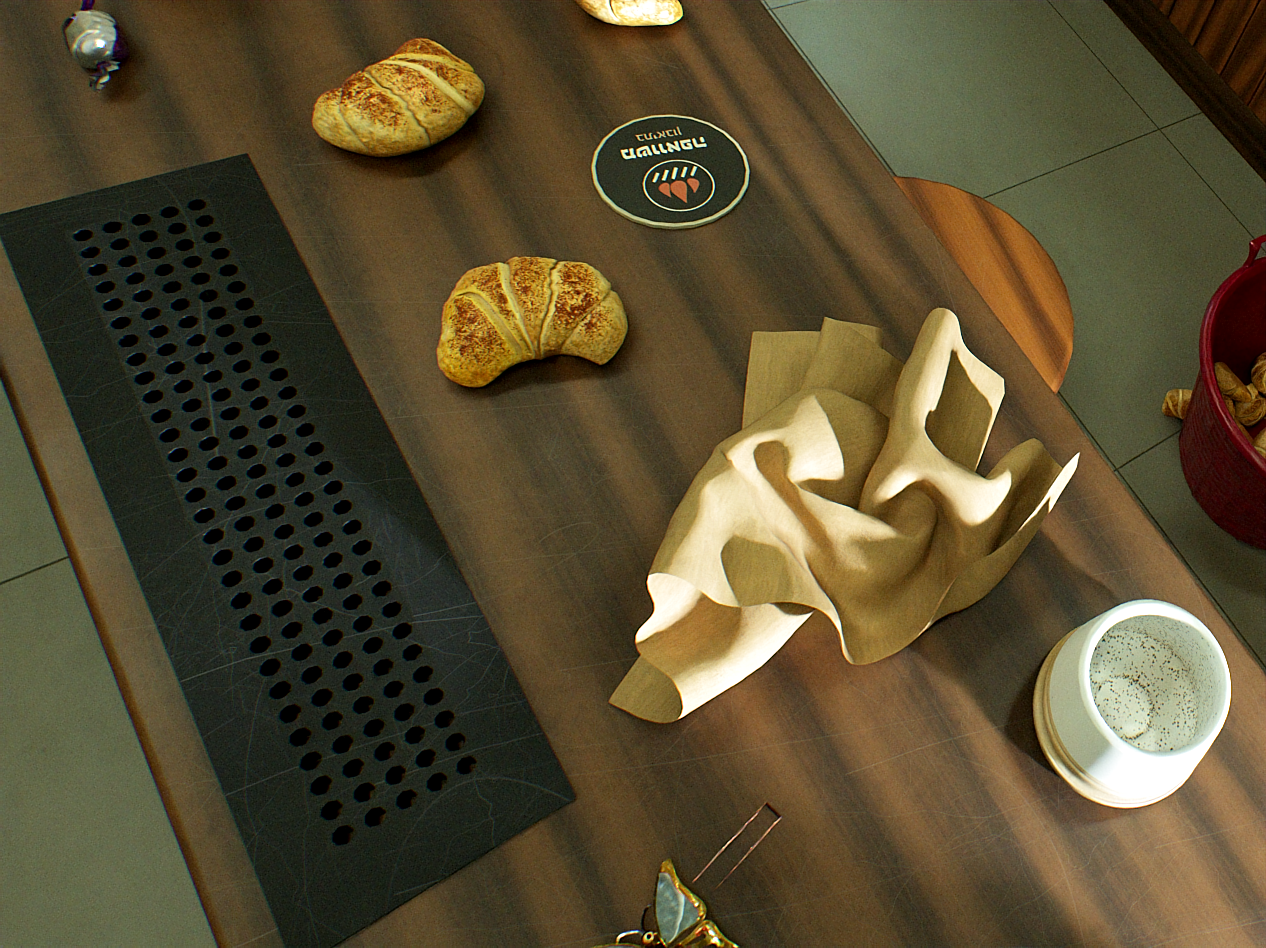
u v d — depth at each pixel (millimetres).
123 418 531
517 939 474
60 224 572
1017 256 1151
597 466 598
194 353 555
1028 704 598
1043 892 549
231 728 479
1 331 544
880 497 586
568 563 566
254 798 469
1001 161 2241
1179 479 1949
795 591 541
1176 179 2371
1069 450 695
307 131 655
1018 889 546
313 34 693
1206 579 1855
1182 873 574
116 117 623
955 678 594
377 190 648
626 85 747
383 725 501
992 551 616
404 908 468
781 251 712
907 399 592
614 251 674
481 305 594
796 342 671
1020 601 630
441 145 678
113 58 633
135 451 525
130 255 572
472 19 738
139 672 485
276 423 557
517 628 542
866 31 2329
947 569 612
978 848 551
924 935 522
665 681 544
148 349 549
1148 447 1966
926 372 611
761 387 649
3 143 596
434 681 508
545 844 496
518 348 602
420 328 610
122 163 610
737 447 564
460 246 645
